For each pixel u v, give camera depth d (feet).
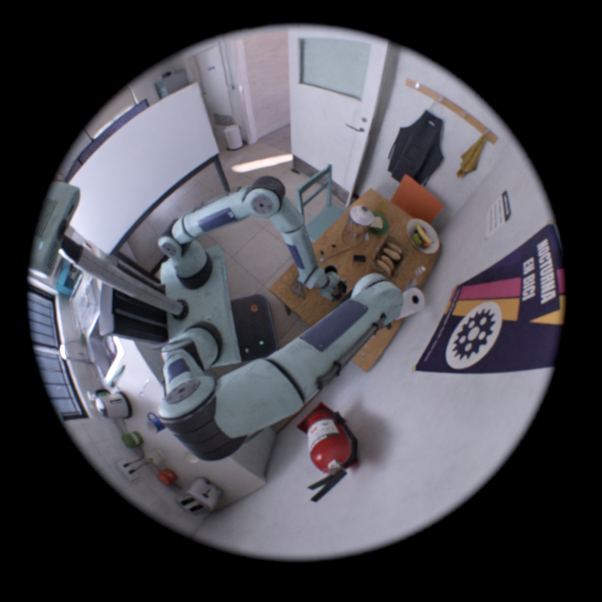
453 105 1.620
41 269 0.302
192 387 0.663
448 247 3.512
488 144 1.725
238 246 6.566
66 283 2.587
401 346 2.805
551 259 0.419
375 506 0.649
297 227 1.843
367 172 5.725
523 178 0.837
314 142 5.563
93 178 1.825
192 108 2.581
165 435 2.300
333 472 1.103
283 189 1.671
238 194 1.619
